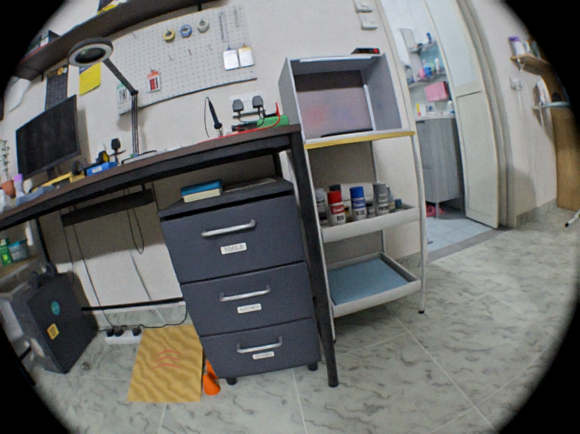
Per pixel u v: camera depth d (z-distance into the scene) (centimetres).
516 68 122.6
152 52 99.5
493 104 133.5
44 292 81.2
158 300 118.6
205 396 73.6
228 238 66.1
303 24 107.1
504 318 72.9
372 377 71.5
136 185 107.5
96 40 53.0
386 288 99.1
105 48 59.0
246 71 107.2
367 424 53.9
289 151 104.2
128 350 100.6
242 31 103.0
